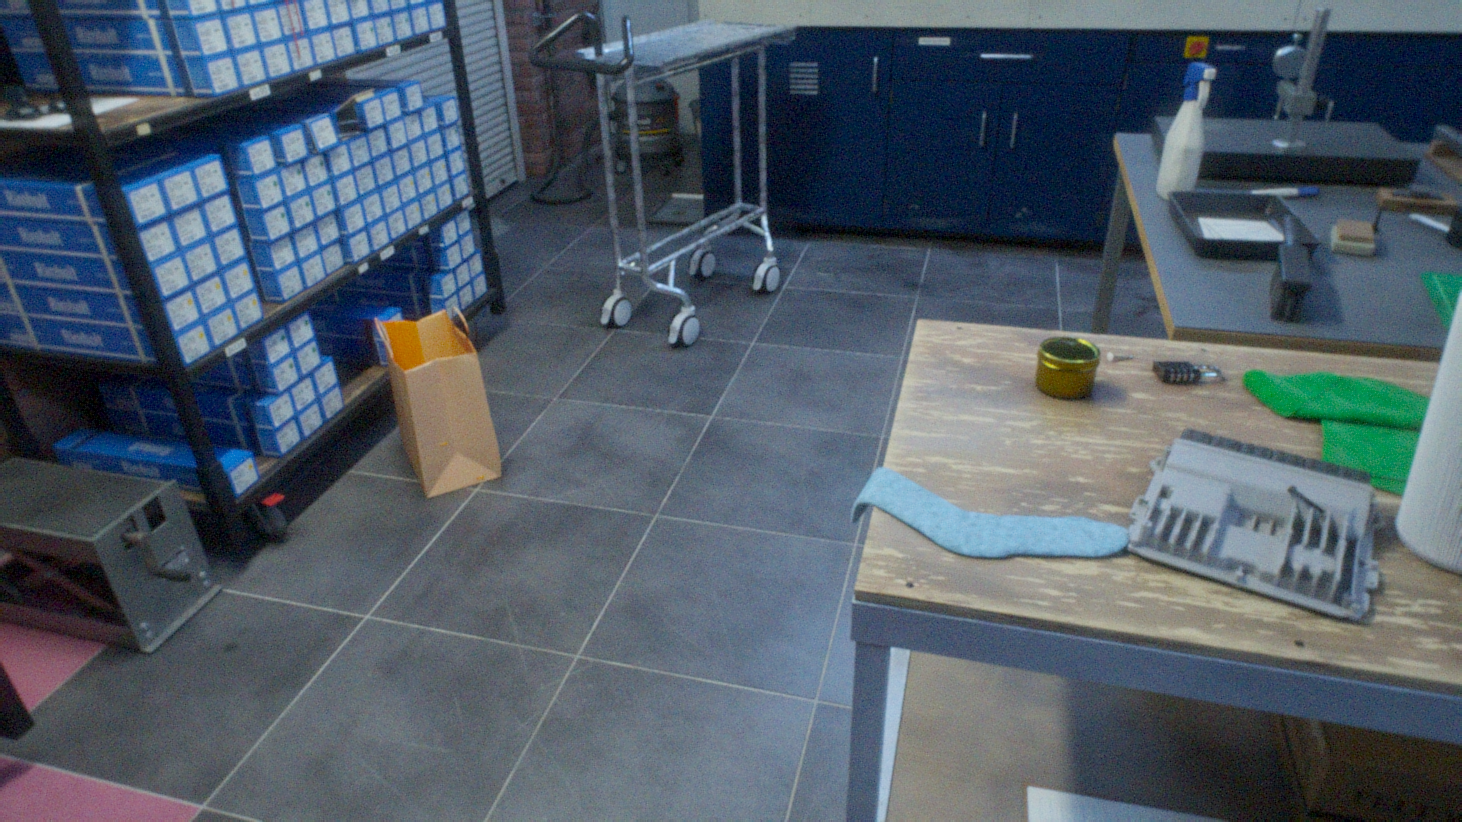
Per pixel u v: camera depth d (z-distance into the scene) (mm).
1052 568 951
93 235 1887
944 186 3811
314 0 2252
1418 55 3187
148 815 1660
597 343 3244
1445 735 832
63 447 2254
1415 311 1418
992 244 3948
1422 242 1658
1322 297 1471
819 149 3874
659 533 2314
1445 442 894
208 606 2132
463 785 1694
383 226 2600
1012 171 3712
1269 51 3296
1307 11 3172
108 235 1876
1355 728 1299
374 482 2546
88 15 1980
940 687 1609
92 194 1836
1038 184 3710
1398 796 1260
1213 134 2081
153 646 2014
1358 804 1286
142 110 1911
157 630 2038
